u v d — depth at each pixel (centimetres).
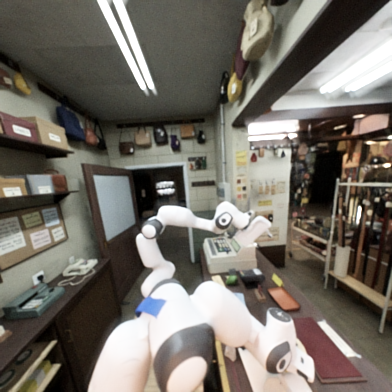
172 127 245.9
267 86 90.3
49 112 145.2
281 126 275.2
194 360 22.3
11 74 115.0
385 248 149.6
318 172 755.4
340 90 199.6
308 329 72.0
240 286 105.2
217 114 216.2
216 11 95.1
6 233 102.8
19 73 114.1
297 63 73.1
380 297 150.6
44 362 97.3
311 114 210.9
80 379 110.9
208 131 249.2
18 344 78.6
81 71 135.5
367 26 113.2
